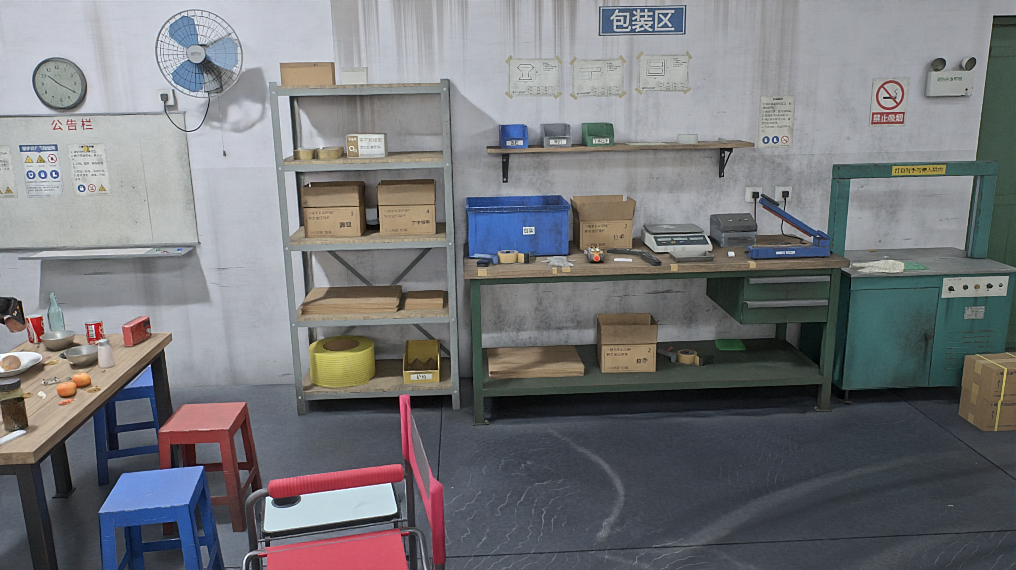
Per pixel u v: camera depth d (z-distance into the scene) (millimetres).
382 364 4870
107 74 4483
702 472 3755
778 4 4590
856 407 4457
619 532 3269
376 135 4274
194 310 4835
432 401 4655
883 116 4775
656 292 4967
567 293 4937
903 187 4891
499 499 3546
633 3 4545
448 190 4232
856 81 4720
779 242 4535
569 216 4821
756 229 4534
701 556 3095
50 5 4381
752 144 4533
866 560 3049
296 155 4246
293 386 4929
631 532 3268
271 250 4772
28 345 3429
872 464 3801
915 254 4701
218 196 4679
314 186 4522
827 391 4392
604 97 4663
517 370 4421
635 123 4709
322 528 2437
